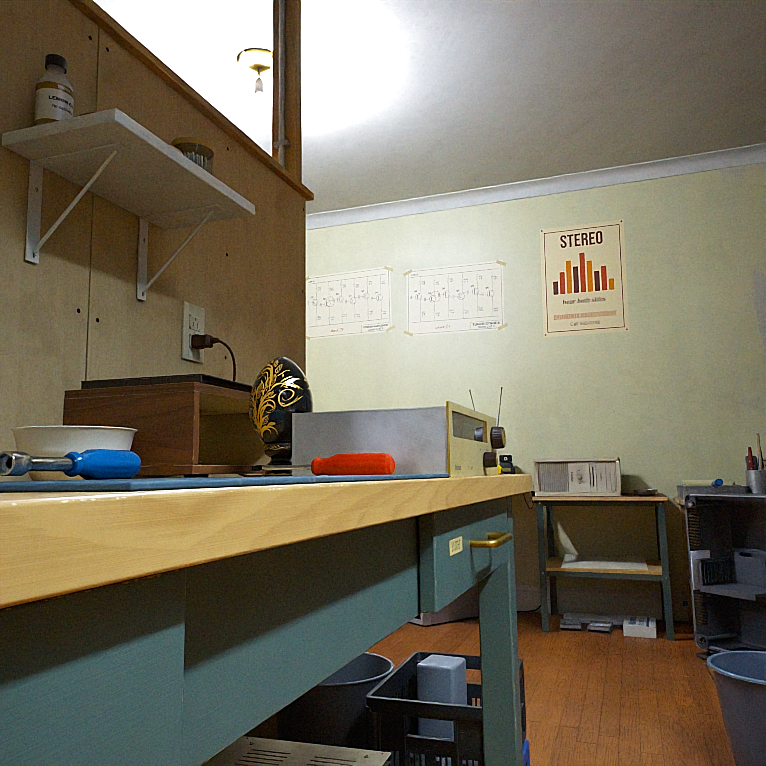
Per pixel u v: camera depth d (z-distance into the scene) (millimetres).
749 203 3670
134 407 929
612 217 3900
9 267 981
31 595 203
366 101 3139
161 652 286
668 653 2913
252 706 387
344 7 2510
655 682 2520
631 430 3730
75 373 1085
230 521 304
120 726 262
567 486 3358
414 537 688
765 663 1869
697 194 3762
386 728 1317
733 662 1871
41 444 789
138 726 271
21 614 223
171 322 1323
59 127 944
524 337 3987
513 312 4026
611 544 3696
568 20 2604
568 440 3835
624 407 3756
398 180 3987
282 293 1764
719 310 3655
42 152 999
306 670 451
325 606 484
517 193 4090
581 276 3917
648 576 3195
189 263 1390
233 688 370
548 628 3312
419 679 1542
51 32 1084
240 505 313
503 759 1102
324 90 3045
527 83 3016
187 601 337
